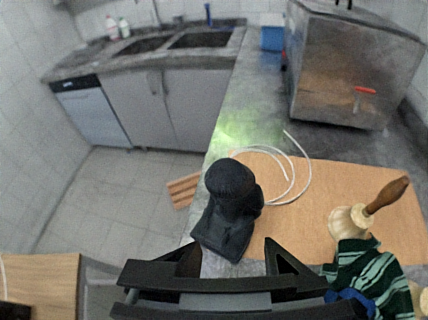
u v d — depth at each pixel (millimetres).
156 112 1220
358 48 273
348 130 430
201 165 1549
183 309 67
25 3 775
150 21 1237
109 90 1137
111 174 1585
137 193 1436
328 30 269
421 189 294
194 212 340
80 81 1103
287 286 67
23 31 854
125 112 1278
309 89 376
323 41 288
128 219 1298
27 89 1031
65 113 1440
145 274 83
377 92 324
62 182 1489
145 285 77
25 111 1052
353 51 281
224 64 864
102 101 1225
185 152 1657
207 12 1015
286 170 374
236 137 448
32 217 1171
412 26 342
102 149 1810
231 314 61
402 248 234
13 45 819
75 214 1350
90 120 1430
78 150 1655
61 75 1050
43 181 1284
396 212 277
